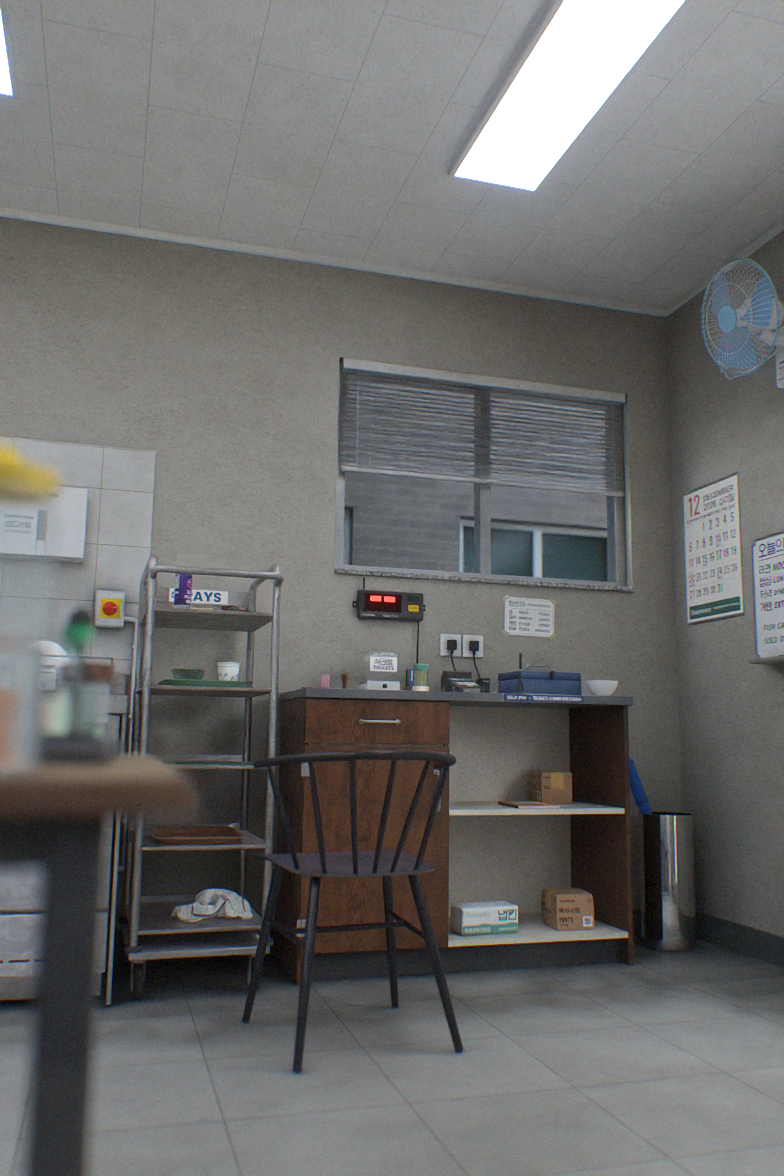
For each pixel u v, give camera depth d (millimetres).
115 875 2859
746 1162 1830
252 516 3772
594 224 3723
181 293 3822
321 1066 2341
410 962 3278
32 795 648
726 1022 2752
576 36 2687
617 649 4138
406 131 3167
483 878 3800
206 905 3092
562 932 3442
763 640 3642
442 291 4152
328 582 3820
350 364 3974
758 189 3466
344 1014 2787
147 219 3732
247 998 2689
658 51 2777
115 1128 1949
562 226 3742
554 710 3991
